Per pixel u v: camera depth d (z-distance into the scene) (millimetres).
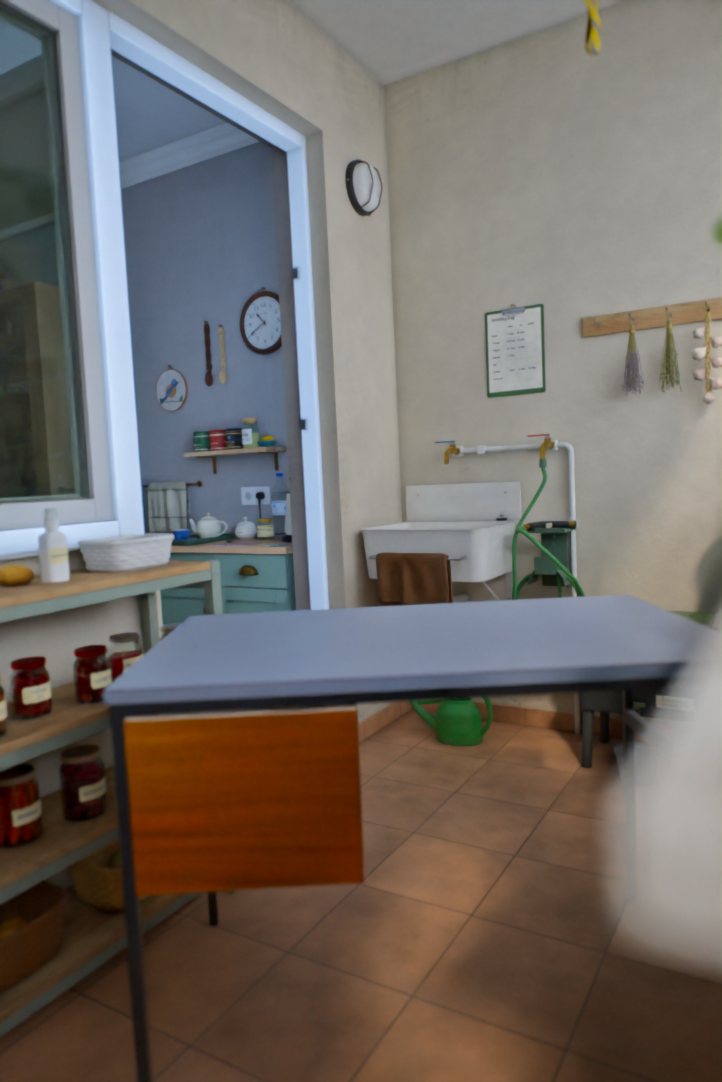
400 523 3078
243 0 2286
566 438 2795
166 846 1119
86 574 1631
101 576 1581
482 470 2976
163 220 3711
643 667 1103
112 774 1782
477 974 1512
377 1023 1390
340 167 2762
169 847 1119
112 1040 1378
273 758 1111
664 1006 1399
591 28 1230
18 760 1349
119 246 1968
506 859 1955
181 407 3763
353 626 1478
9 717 1486
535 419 2849
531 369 2833
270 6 2401
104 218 1926
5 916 1547
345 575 2794
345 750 1112
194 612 3285
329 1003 1449
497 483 2933
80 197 1882
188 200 3618
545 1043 1322
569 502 2812
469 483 2995
